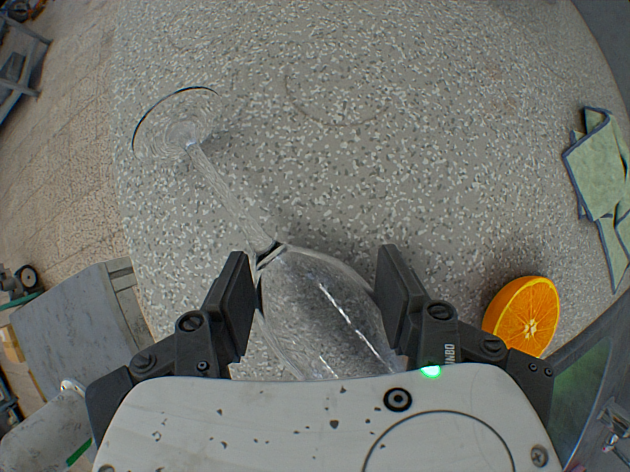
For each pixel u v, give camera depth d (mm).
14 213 1094
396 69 143
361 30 140
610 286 154
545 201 149
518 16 129
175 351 63
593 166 129
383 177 151
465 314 159
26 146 1036
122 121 149
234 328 87
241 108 148
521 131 144
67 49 950
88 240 1094
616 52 97
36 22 860
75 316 228
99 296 224
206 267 159
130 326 249
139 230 157
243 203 154
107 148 1040
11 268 1147
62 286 225
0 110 788
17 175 1061
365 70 144
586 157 132
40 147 1038
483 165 148
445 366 50
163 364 65
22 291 906
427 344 64
